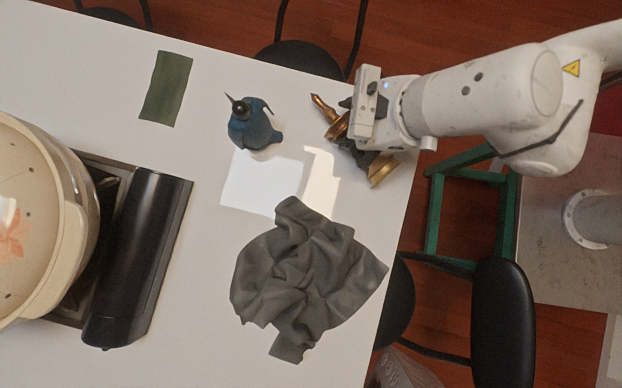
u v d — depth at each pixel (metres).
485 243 1.235
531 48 0.246
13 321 0.349
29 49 0.570
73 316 0.483
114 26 0.575
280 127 0.559
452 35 1.317
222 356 0.521
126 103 0.561
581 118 0.284
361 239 0.540
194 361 0.520
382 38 1.314
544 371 1.189
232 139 0.469
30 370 0.517
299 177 0.550
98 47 0.571
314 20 1.320
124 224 0.460
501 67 0.253
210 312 0.527
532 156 0.295
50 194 0.362
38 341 0.521
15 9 0.577
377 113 0.378
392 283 0.780
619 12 1.331
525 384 0.536
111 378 0.516
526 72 0.241
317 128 0.559
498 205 1.249
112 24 0.576
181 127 0.558
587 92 0.285
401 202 0.547
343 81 0.845
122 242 0.456
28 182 0.349
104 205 0.497
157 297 0.529
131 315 0.463
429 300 1.212
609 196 0.570
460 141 1.274
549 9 1.331
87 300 0.480
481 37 1.317
